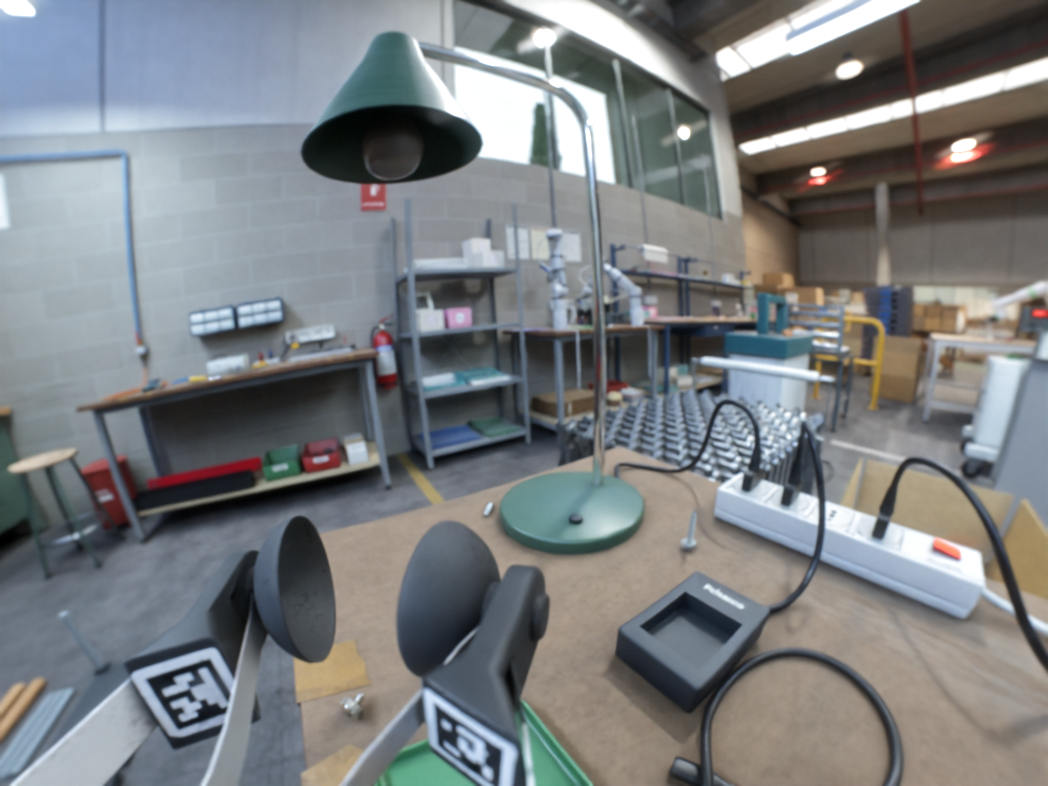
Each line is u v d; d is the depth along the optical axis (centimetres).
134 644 76.8
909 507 64.5
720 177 451.2
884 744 10.5
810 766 10.9
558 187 306.4
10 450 115.3
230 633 5.7
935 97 393.5
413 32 203.3
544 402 293.3
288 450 215.3
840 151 688.9
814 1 284.0
